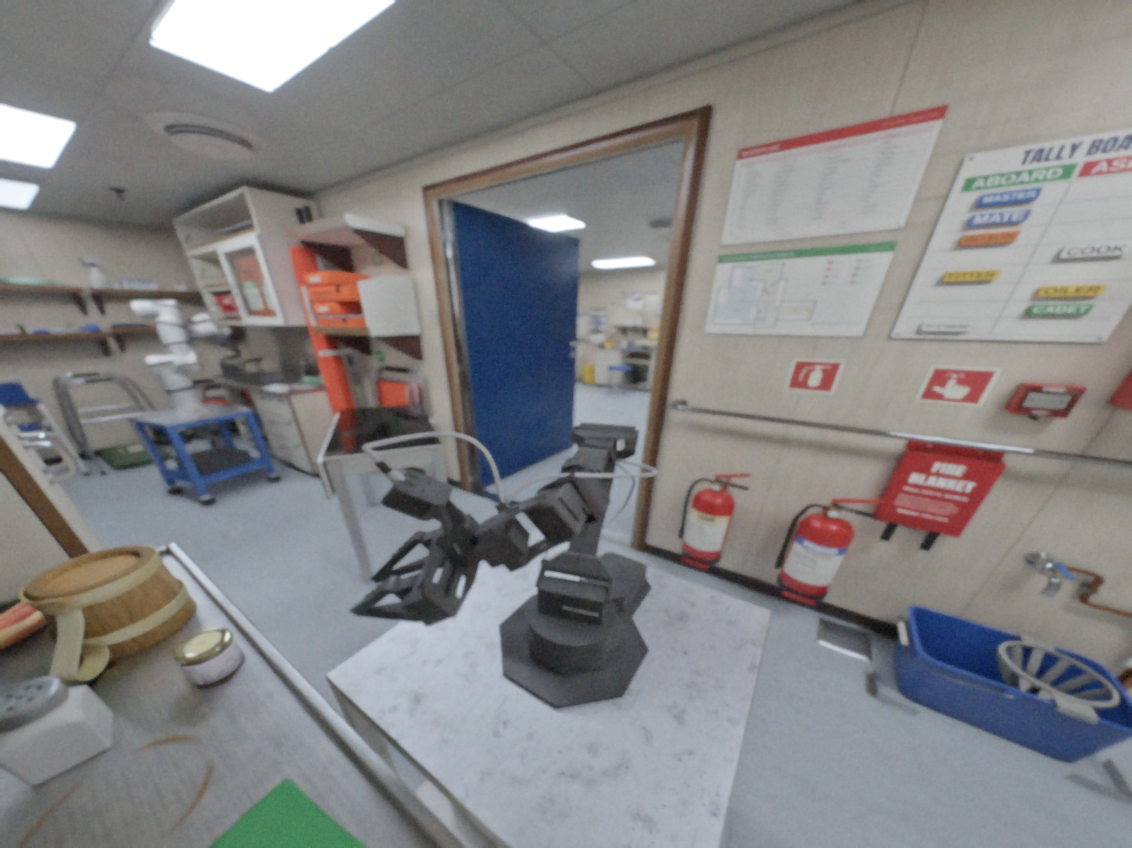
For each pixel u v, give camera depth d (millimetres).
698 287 1241
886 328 1025
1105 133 734
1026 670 1053
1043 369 900
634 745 425
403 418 1814
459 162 1550
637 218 2671
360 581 1610
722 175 1093
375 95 1195
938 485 1054
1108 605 996
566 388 2928
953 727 1038
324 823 278
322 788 303
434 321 1984
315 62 1040
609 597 494
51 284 2518
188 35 923
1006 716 975
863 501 1122
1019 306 877
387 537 1932
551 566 531
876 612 1329
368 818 285
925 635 1213
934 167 872
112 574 415
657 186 2020
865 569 1293
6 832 277
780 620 1405
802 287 1088
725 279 1186
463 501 2311
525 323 2341
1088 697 955
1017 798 885
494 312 2111
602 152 1237
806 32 896
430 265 1860
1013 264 858
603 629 501
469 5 850
